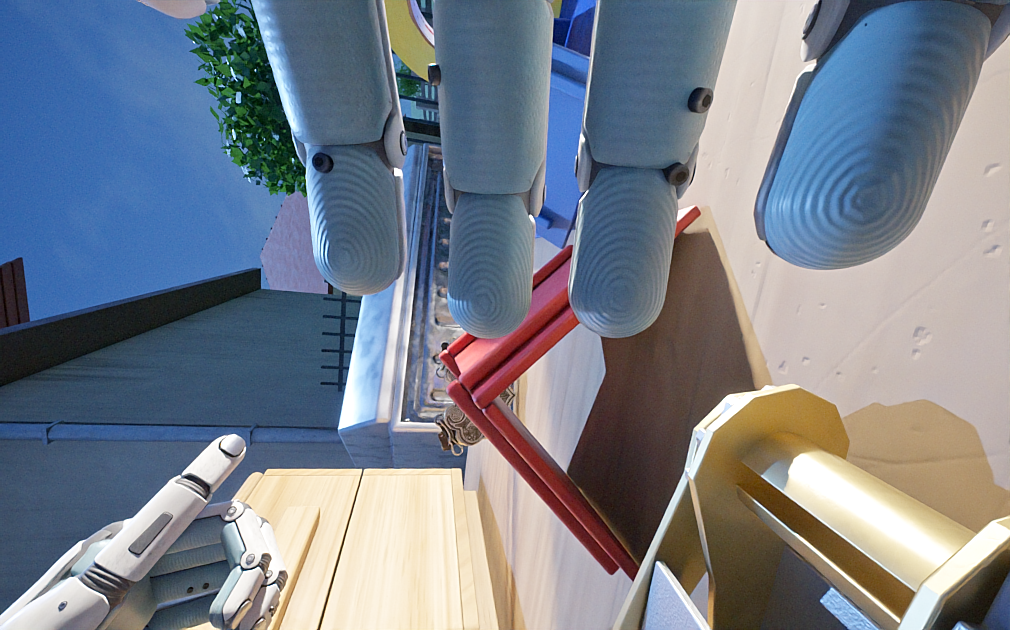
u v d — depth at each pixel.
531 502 0.263
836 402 0.077
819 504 0.056
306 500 0.389
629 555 0.135
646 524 0.135
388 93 0.054
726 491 0.069
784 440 0.067
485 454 0.443
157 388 2.465
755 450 0.068
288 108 0.052
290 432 2.162
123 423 2.064
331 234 0.056
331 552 0.334
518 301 0.061
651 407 0.138
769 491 0.068
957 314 0.061
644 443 0.140
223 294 4.665
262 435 2.125
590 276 0.051
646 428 0.139
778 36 0.098
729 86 0.113
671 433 0.126
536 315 0.119
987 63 0.060
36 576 2.148
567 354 0.221
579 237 0.053
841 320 0.077
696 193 0.123
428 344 0.726
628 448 0.150
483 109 0.051
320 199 0.056
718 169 0.115
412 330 0.751
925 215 0.066
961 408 0.059
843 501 0.054
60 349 2.618
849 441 0.073
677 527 0.076
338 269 0.057
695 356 0.118
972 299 0.059
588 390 0.190
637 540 0.139
